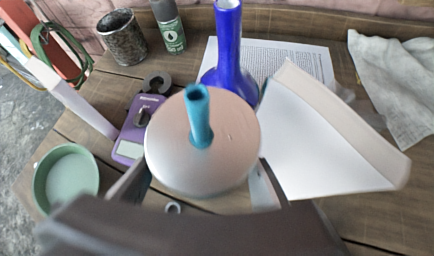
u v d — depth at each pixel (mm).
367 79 90
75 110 252
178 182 77
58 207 65
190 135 93
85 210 52
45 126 1664
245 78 189
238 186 172
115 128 324
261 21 298
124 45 412
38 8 812
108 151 318
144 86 359
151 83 369
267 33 307
